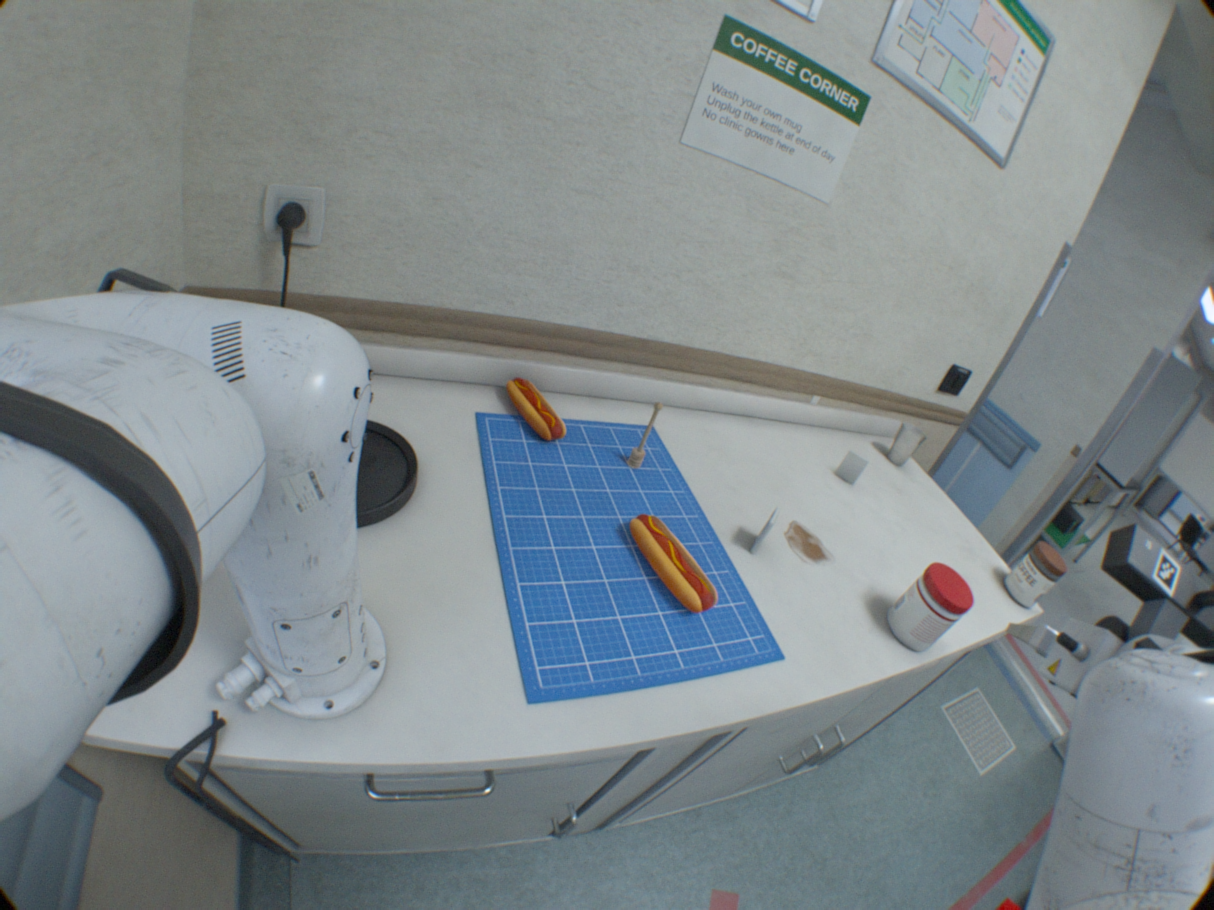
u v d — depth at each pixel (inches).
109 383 3.77
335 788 18.51
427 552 20.14
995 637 26.74
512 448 27.34
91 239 12.90
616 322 32.21
